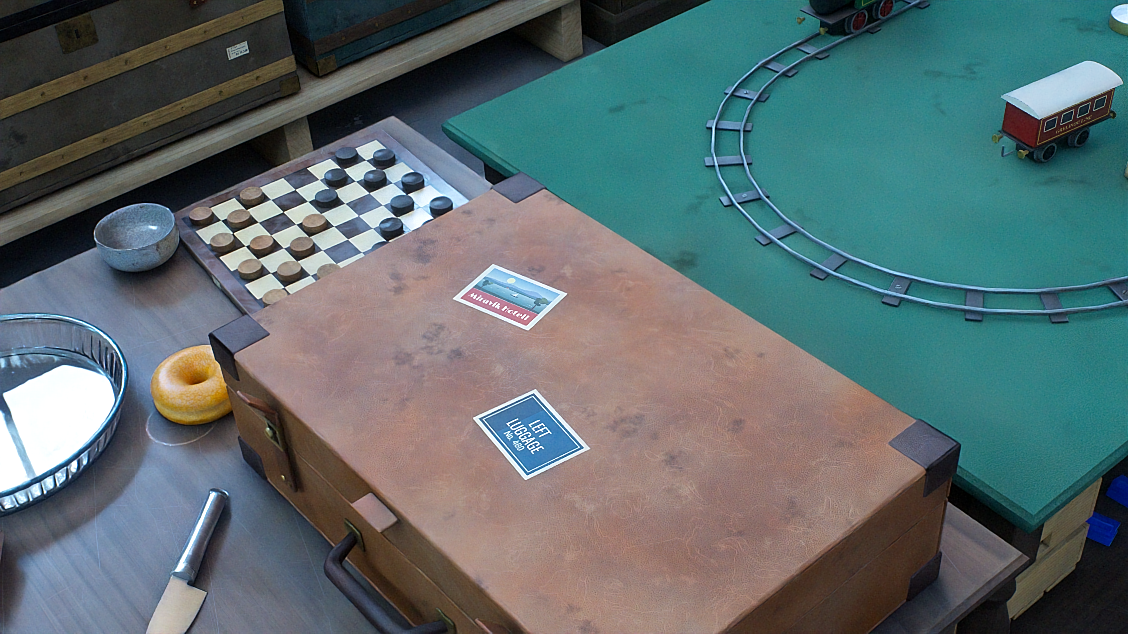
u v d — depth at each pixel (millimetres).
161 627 1185
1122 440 1334
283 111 2936
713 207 1662
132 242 1618
